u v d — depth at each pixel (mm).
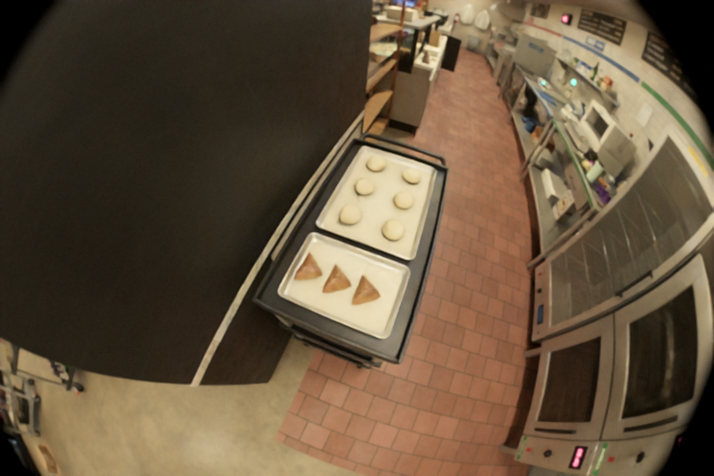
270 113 487
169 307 390
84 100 113
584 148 1172
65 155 120
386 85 2115
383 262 718
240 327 720
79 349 180
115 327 259
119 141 193
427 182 899
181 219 365
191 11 171
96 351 216
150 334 346
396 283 694
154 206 297
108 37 90
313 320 642
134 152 225
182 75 236
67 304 162
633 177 558
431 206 845
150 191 279
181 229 373
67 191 140
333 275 670
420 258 740
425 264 730
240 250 593
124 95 166
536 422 830
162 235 332
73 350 168
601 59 923
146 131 229
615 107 972
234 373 761
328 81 664
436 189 889
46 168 98
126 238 259
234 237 549
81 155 144
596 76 1042
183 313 436
